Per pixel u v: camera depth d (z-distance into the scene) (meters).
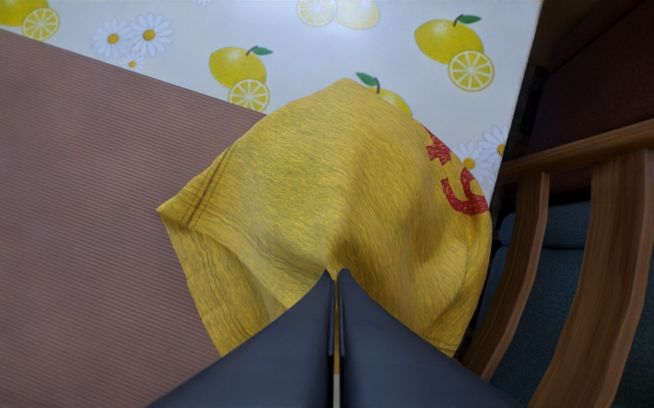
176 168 0.228
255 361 0.061
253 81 0.242
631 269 0.248
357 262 0.126
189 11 0.254
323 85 0.241
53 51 0.246
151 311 0.211
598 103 0.614
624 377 0.384
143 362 0.205
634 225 0.257
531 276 0.353
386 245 0.141
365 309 0.084
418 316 0.176
